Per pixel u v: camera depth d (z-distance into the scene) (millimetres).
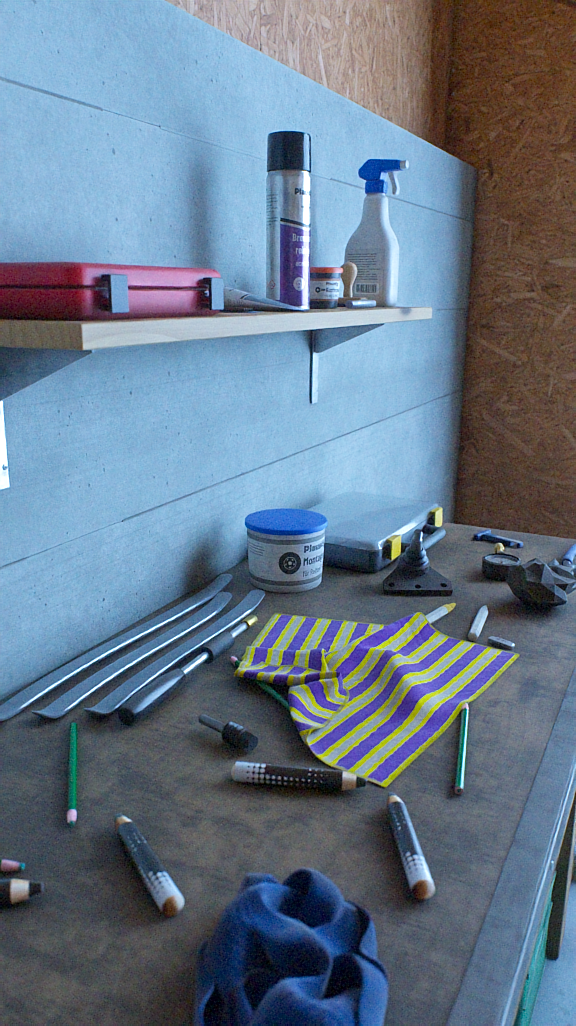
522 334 2496
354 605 1218
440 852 683
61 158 915
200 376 1229
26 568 947
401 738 854
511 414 2566
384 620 1163
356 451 1845
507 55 2339
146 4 1013
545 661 1038
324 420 1664
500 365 2547
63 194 925
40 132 882
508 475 2614
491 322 2529
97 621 1078
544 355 2482
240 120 1239
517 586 1196
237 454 1359
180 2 1233
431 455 2392
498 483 2635
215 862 669
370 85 1910
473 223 2486
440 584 1271
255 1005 525
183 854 678
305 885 606
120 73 986
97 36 943
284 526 1248
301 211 1170
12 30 833
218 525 1331
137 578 1147
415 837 677
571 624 1154
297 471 1577
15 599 937
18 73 846
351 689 958
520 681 984
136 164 1032
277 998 490
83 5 917
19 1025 520
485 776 790
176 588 1241
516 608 1211
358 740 849
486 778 787
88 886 641
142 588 1161
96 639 1081
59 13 887
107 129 976
